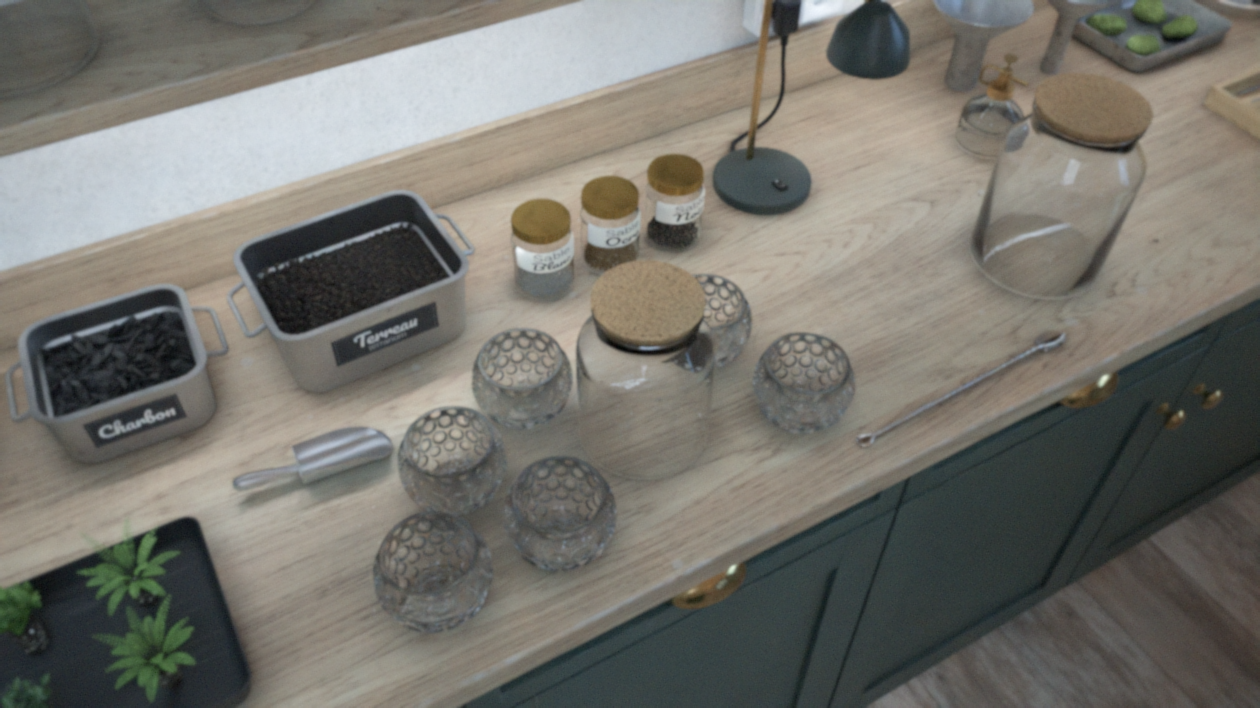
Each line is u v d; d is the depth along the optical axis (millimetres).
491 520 966
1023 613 1929
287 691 850
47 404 984
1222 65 1518
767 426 1046
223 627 884
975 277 1200
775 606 1236
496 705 1013
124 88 807
